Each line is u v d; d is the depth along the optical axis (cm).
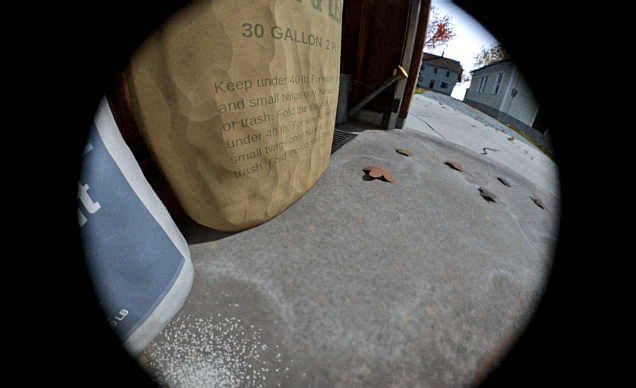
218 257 25.2
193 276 21.9
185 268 18.9
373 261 26.5
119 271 9.6
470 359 14.2
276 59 15.7
